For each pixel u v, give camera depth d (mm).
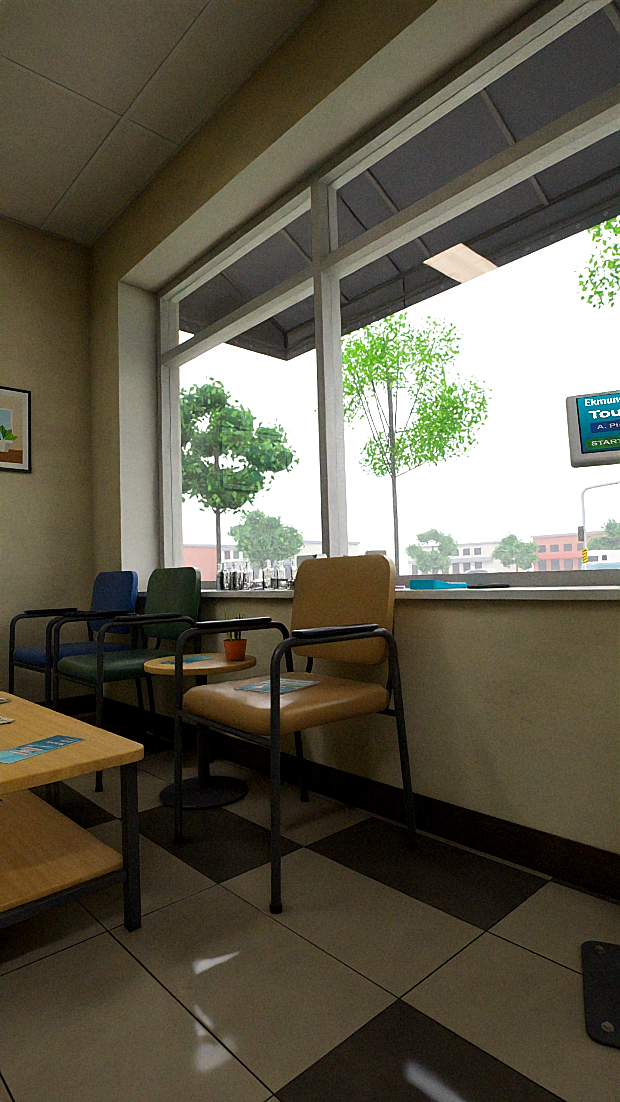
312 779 2218
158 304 3660
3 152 2953
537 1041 986
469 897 1451
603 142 2819
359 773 2051
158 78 2547
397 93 2185
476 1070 932
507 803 1638
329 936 1310
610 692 1438
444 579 2097
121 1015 1079
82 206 3418
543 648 1566
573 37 2480
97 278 3744
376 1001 1099
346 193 3506
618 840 1419
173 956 1252
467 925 1333
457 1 1822
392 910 1405
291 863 1657
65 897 1253
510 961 1200
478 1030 1017
